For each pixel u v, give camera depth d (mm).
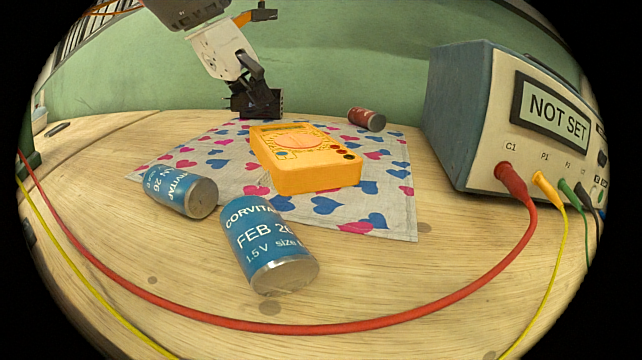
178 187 151
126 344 59
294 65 419
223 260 135
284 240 112
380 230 166
